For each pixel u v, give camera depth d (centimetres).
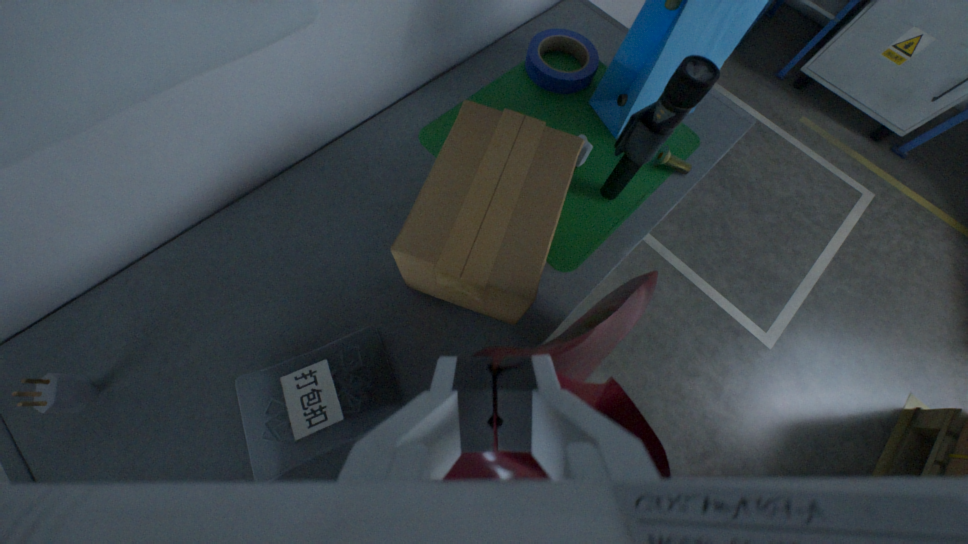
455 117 51.0
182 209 40.0
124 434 34.0
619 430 6.5
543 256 32.1
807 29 208.7
